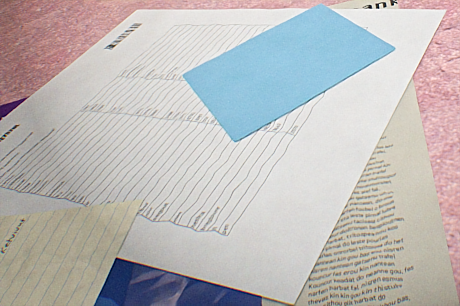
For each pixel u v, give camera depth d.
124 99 0.409
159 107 0.389
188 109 0.378
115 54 0.472
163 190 0.320
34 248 0.306
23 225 0.323
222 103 0.373
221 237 0.282
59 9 0.586
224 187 0.310
